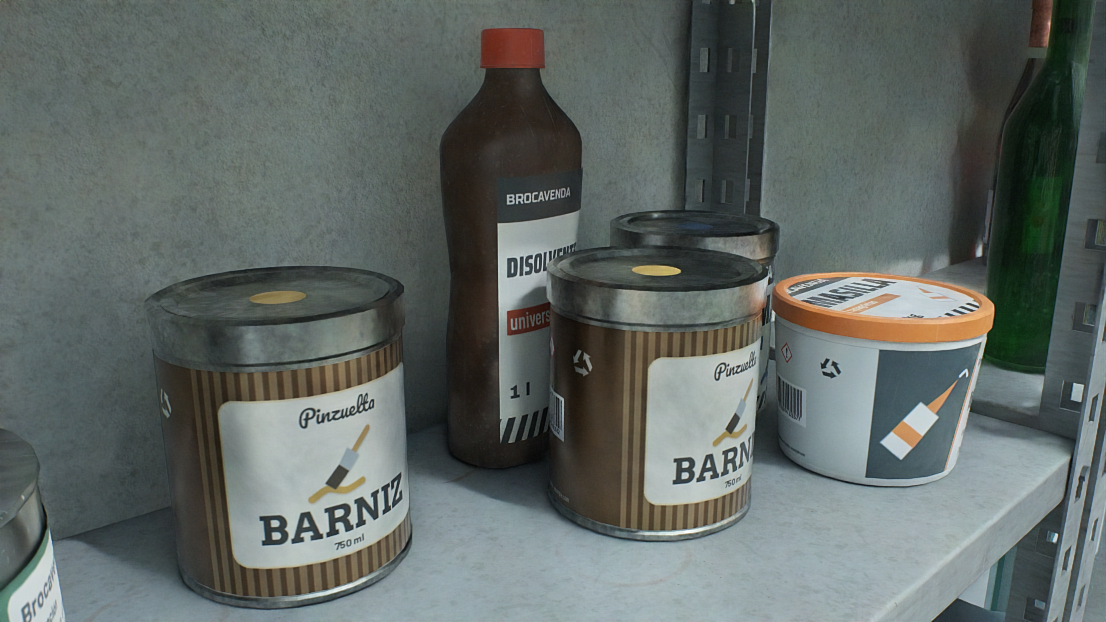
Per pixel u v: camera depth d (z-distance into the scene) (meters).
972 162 1.077
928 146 0.986
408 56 0.511
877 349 0.443
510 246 0.459
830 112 0.832
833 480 0.478
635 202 0.668
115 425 0.436
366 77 0.495
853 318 0.443
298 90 0.469
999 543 0.445
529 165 0.453
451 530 0.424
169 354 0.338
